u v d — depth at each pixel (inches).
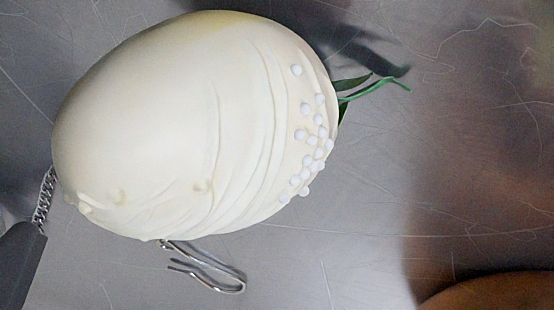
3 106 8.70
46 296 11.86
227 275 10.32
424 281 9.76
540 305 8.45
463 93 7.35
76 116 5.83
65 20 7.57
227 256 10.12
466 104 7.45
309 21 7.05
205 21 6.37
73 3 7.39
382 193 8.65
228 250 10.02
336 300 10.45
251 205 6.32
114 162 5.71
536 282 8.71
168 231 6.17
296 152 6.38
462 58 7.04
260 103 6.08
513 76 7.08
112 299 11.54
